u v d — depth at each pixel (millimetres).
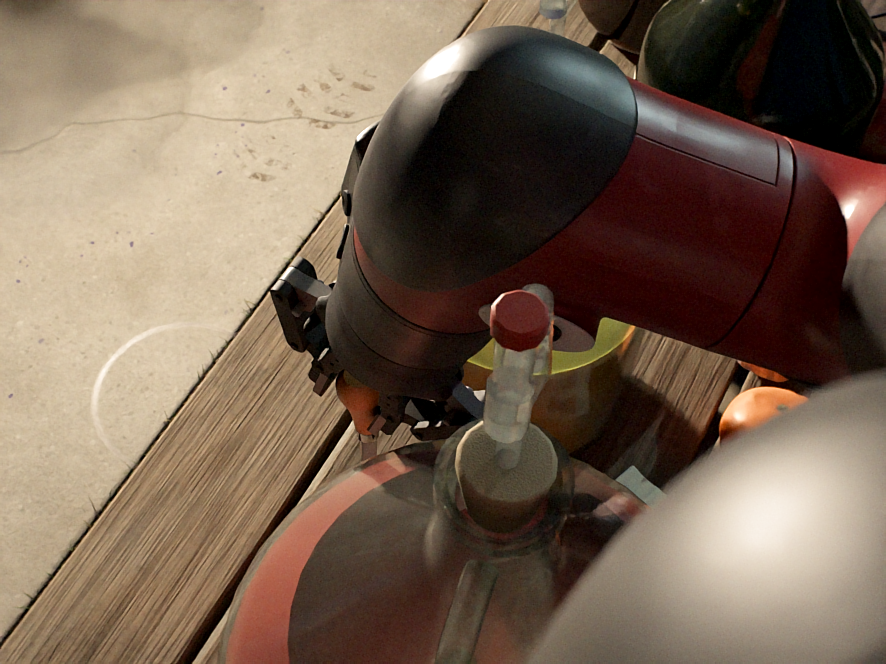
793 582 62
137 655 793
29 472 1532
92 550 831
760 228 442
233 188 1781
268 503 851
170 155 1813
